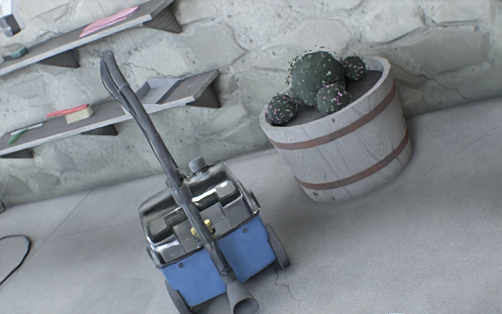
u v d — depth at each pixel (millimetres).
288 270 2920
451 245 2602
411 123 3488
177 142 4159
